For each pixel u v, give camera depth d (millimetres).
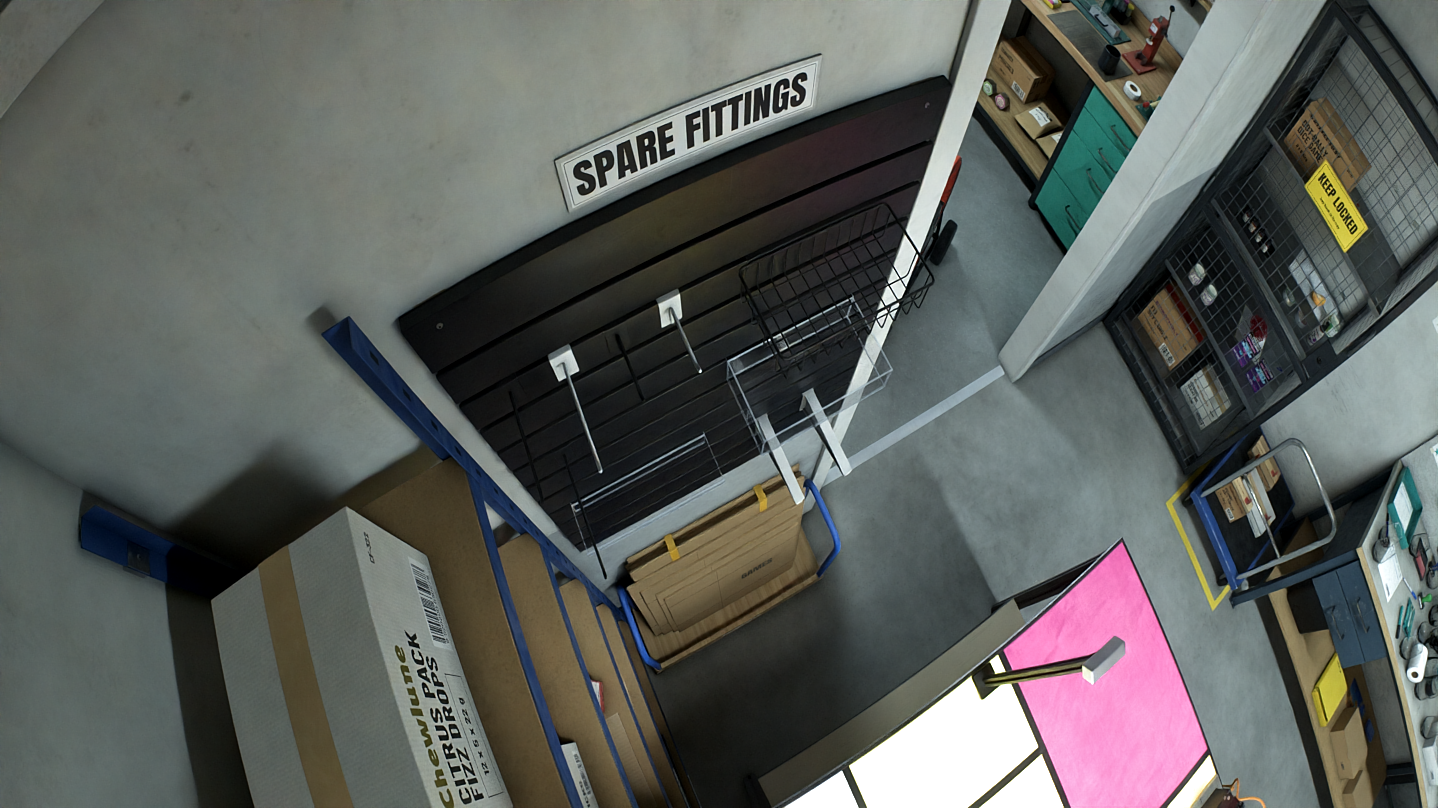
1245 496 2063
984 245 2869
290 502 736
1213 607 2195
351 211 470
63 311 327
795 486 1259
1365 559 1350
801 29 558
